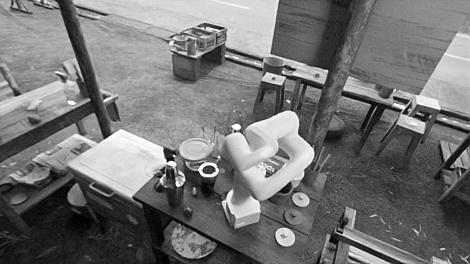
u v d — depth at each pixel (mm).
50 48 4088
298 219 1087
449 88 4393
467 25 7870
